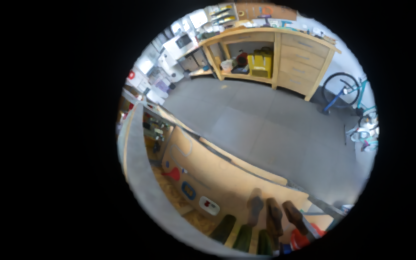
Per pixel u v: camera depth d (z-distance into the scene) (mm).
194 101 1357
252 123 994
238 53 1175
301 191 283
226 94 1250
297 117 930
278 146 851
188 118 1222
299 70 647
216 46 1073
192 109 1283
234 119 1052
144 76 828
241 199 312
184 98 1500
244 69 1043
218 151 810
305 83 752
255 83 1247
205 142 870
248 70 1067
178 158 440
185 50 1096
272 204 280
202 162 408
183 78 2108
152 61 777
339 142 688
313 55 393
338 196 400
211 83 1472
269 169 782
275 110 1010
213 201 318
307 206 472
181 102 1470
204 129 1077
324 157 691
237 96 1192
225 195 328
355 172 408
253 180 342
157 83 1436
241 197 316
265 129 942
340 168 562
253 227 231
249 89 1211
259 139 913
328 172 608
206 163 403
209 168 391
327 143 737
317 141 780
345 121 749
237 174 362
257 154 858
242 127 995
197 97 1384
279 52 570
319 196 523
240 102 1138
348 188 367
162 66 1182
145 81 966
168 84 1946
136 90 363
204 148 436
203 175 380
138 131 73
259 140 909
